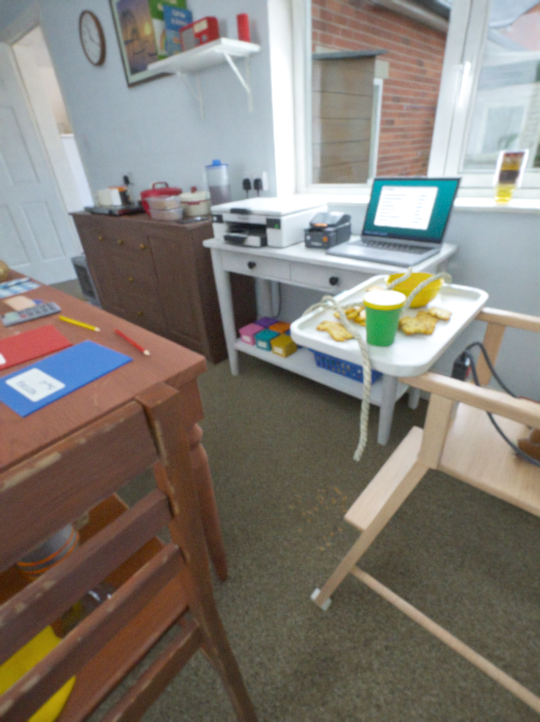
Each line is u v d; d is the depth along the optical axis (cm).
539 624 90.2
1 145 317.3
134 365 66.6
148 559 65.1
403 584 100.4
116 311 271.6
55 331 81.7
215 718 79.1
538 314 126.8
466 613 93.3
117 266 237.8
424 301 76.3
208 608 55.1
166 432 32.4
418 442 104.1
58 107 412.8
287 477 135.9
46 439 50.1
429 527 114.6
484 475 62.9
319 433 155.7
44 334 80.7
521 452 62.4
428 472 133.6
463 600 96.0
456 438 71.0
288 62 159.8
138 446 31.4
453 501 122.3
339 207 160.3
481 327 141.5
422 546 109.4
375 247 127.1
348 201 152.8
